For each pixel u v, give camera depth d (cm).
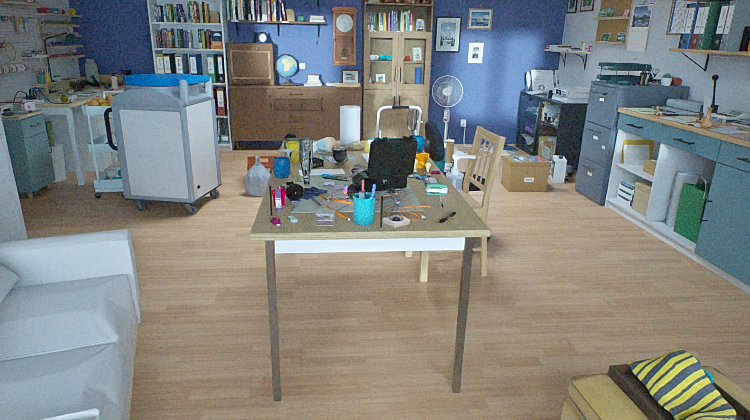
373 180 222.3
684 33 388.0
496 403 207.2
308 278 308.5
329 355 235.7
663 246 367.1
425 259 302.3
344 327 258.2
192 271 314.2
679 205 364.9
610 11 540.0
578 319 270.0
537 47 653.8
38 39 524.5
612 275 320.7
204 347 239.6
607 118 436.6
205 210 420.1
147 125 384.2
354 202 184.9
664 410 140.4
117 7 594.1
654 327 264.0
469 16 630.8
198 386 213.4
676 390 142.2
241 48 592.1
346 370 225.5
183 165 390.6
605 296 294.6
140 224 387.3
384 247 188.4
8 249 203.0
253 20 590.4
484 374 224.8
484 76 659.7
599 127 449.7
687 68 429.3
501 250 354.5
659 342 251.1
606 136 438.5
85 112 419.9
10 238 340.9
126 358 185.3
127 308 199.2
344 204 207.8
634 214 406.2
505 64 657.1
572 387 153.8
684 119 363.1
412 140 216.8
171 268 317.6
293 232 178.3
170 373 221.0
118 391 154.3
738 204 301.2
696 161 379.1
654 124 377.0
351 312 272.2
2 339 168.2
